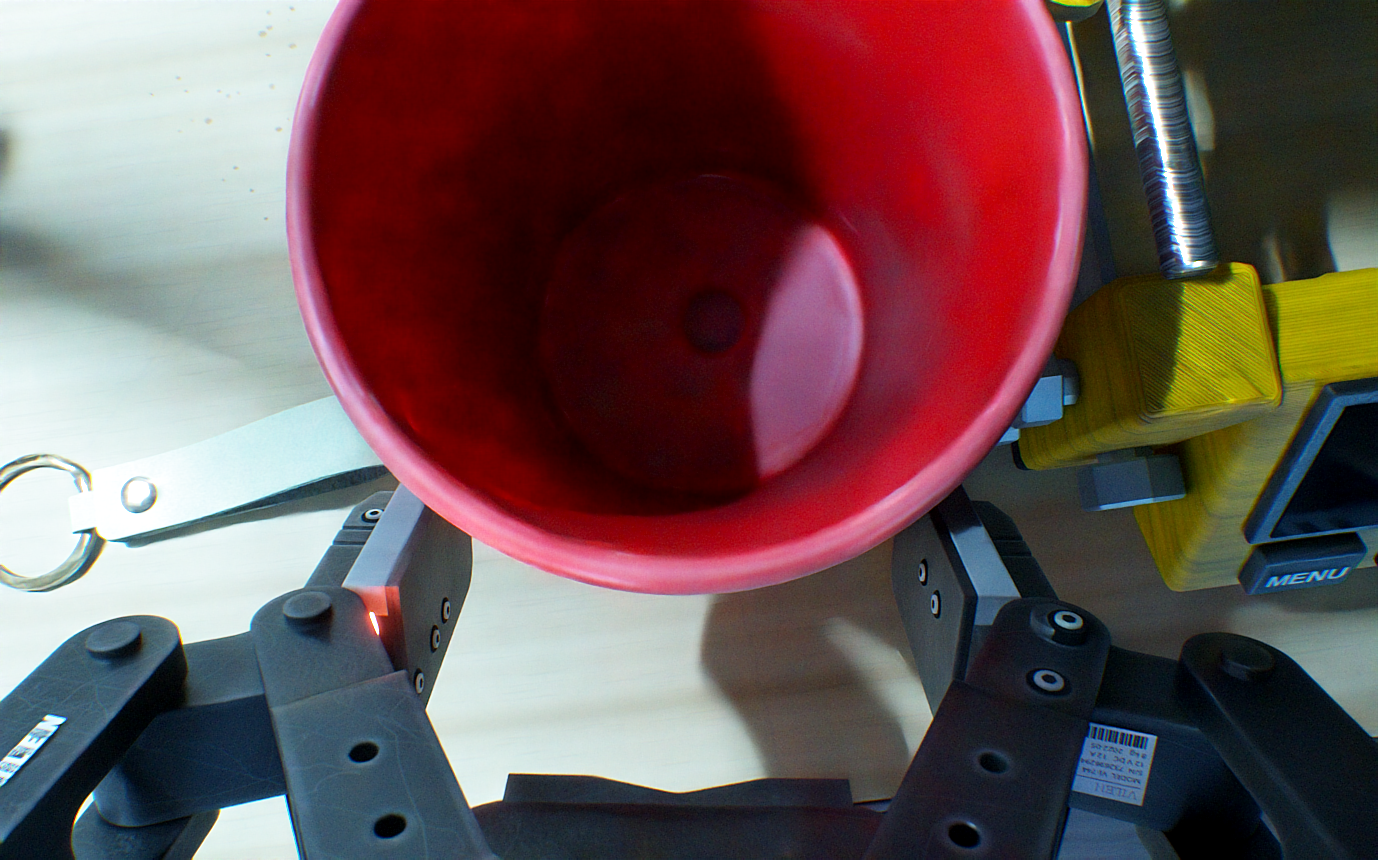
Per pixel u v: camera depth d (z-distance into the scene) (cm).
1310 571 18.2
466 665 21.8
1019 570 12.9
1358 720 20.6
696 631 21.6
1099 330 15.6
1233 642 10.5
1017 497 21.6
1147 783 10.6
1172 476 17.6
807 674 21.3
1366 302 15.5
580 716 21.5
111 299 23.4
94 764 9.1
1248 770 9.3
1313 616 20.9
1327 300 15.6
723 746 21.2
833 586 21.6
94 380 23.1
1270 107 22.5
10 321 23.4
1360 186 22.1
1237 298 14.9
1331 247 22.0
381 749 8.3
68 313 23.4
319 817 7.7
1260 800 9.2
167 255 23.4
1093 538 21.4
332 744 8.4
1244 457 16.1
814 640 21.4
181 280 23.3
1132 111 15.2
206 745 10.5
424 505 13.4
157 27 24.3
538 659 21.7
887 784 20.9
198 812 10.8
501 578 22.0
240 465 21.5
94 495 22.0
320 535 22.3
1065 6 14.6
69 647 10.3
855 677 21.3
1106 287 15.3
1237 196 22.2
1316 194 22.1
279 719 8.7
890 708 21.2
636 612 21.7
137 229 23.6
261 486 21.3
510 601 21.9
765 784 9.0
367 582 11.7
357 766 8.2
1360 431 15.2
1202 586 19.2
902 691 21.2
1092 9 14.7
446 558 14.0
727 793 8.9
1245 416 14.9
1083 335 16.3
